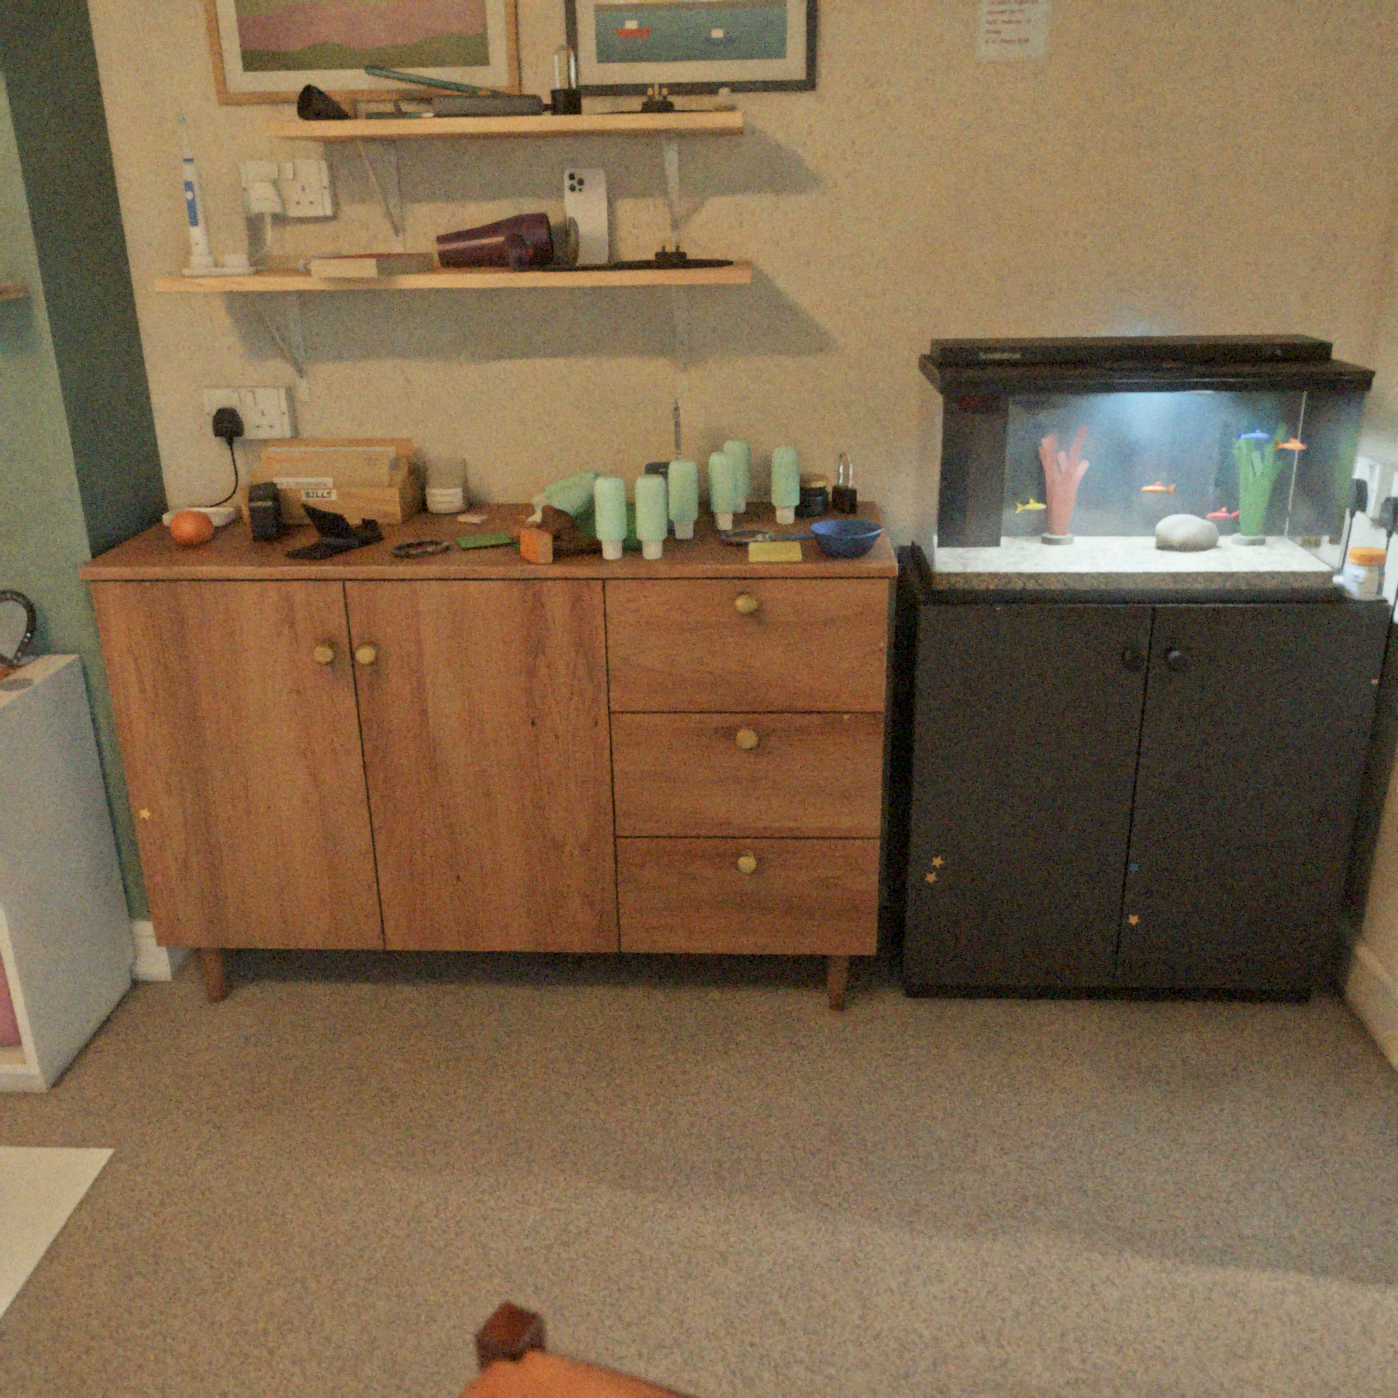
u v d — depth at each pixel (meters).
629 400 2.318
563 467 2.365
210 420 2.333
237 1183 1.914
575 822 2.125
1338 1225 1.799
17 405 2.071
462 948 2.218
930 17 2.086
